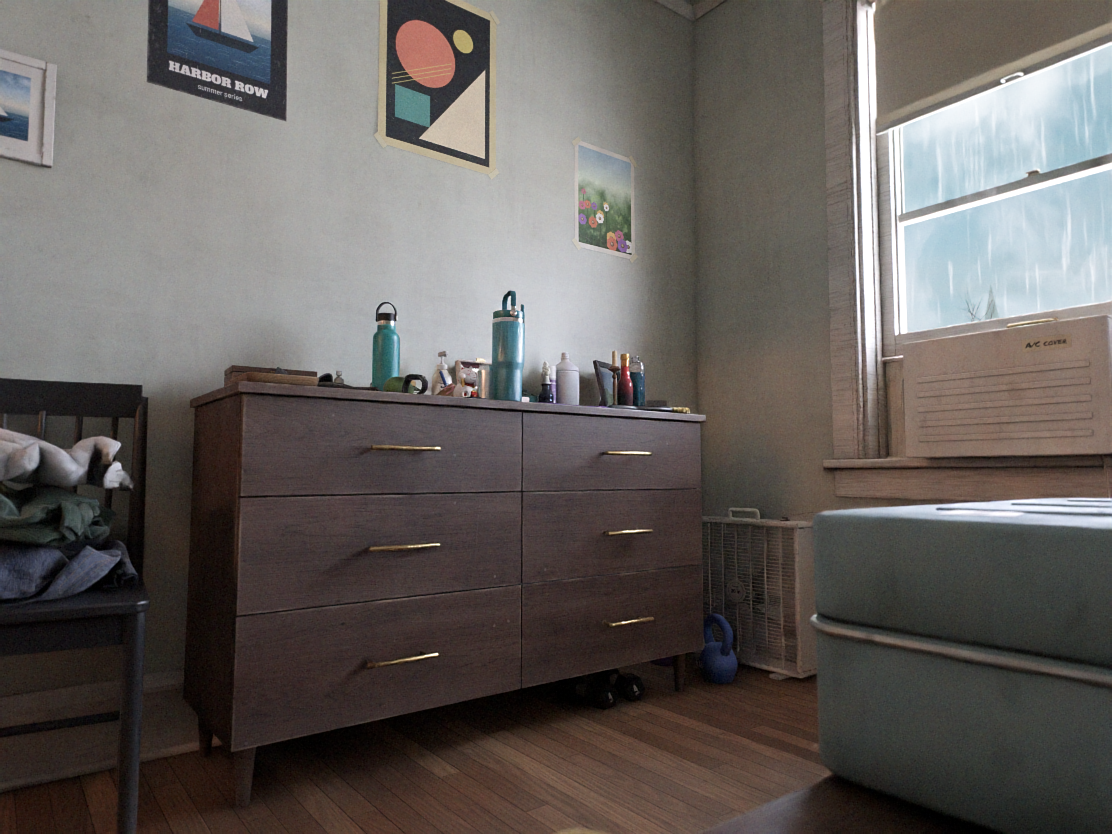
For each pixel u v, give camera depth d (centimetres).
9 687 160.6
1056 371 185.6
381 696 162.8
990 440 197.0
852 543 49.5
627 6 290.0
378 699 162.4
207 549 166.5
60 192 171.6
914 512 53.2
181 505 182.9
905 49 242.5
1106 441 176.8
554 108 264.1
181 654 181.0
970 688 43.5
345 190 214.0
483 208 242.9
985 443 198.0
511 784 159.6
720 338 293.5
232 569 148.8
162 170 184.9
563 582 195.4
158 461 180.4
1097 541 39.1
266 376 152.3
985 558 43.2
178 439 183.4
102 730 169.4
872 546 48.4
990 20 222.0
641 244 287.0
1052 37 208.6
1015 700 41.7
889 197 250.0
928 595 45.5
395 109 225.2
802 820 45.2
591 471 203.7
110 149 178.3
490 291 242.6
